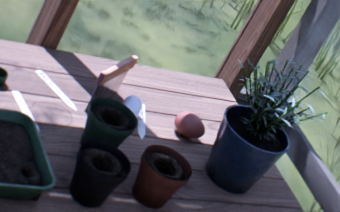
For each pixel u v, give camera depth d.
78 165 1.739
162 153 1.912
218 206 1.991
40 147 1.776
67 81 2.124
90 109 1.889
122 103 2.159
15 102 1.954
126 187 1.890
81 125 2.001
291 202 2.147
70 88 2.105
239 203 2.045
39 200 1.724
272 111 1.990
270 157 1.994
